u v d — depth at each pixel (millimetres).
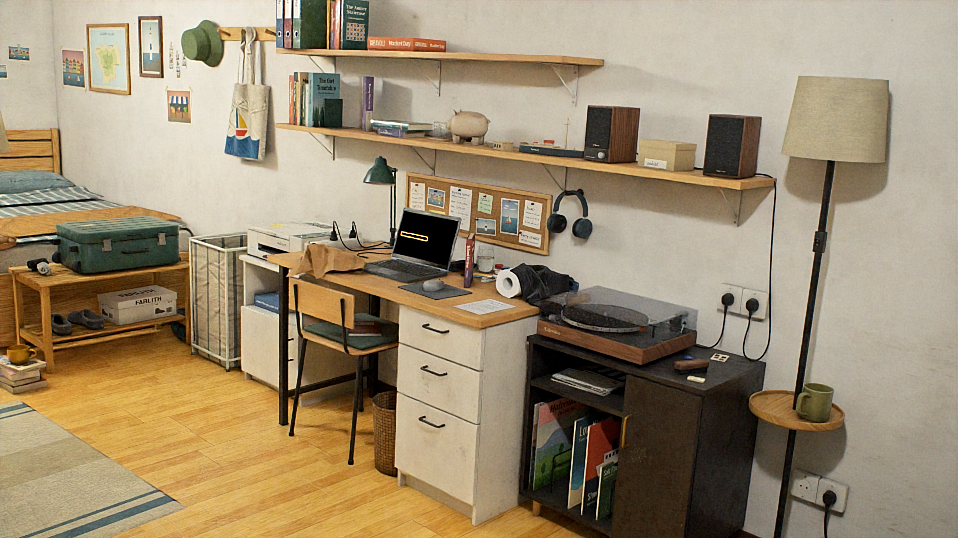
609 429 2861
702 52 2755
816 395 2419
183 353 4512
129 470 3186
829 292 2573
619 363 2633
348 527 2874
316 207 4276
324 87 3849
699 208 2833
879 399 2511
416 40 3361
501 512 3021
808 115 2283
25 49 6085
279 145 4426
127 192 5691
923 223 2368
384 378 4080
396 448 3133
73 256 4225
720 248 2800
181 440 3468
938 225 2342
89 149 6014
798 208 2605
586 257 3175
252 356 4078
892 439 2500
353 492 3116
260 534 2800
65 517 2826
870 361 2515
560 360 3000
